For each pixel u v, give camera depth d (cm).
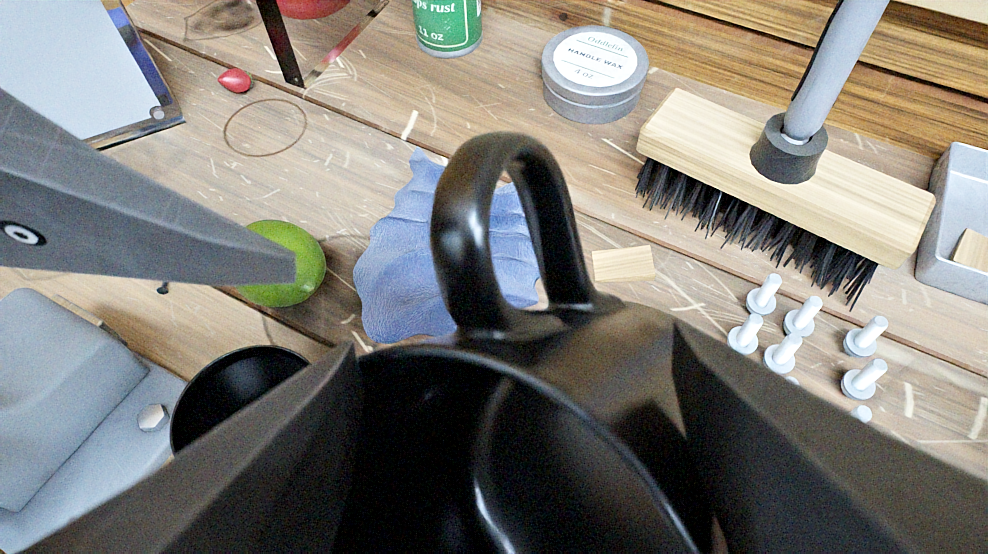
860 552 5.6
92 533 5.9
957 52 49.9
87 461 41.0
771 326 47.6
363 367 10.5
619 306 14.2
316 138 58.5
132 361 42.3
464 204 9.7
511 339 10.3
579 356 10.2
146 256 12.8
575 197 54.5
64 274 50.5
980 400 44.4
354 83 62.5
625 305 14.4
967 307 48.4
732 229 50.3
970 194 54.0
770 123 44.8
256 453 7.1
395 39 66.1
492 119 59.7
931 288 49.4
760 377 8.0
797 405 7.2
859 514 5.6
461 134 58.7
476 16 62.5
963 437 43.0
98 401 41.0
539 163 11.4
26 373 37.8
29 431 37.3
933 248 48.0
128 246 12.6
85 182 11.4
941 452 42.5
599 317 13.0
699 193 51.7
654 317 14.1
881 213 43.7
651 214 53.5
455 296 10.0
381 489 14.4
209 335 47.5
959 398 44.5
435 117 59.9
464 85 62.3
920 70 52.2
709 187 51.3
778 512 7.0
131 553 5.6
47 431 38.5
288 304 46.6
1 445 36.1
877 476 5.9
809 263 50.7
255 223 46.3
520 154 10.6
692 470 9.2
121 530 5.9
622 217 53.3
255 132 58.9
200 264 12.8
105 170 11.7
